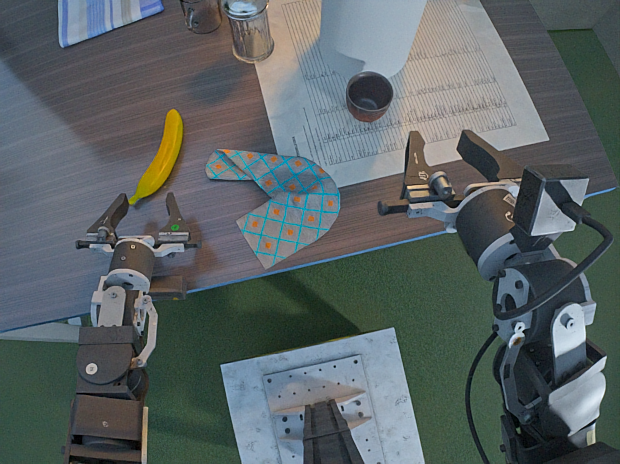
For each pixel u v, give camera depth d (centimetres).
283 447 80.5
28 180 68.8
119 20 75.6
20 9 79.0
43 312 63.3
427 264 138.9
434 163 70.4
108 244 55.3
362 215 68.1
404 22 59.4
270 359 85.7
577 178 24.9
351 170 69.8
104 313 44.9
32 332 85.4
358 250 66.7
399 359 86.0
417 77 74.5
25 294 63.9
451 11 78.7
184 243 56.6
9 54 75.8
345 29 62.2
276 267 65.9
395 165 70.2
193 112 72.1
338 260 138.7
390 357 86.1
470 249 33.0
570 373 27.2
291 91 73.2
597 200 145.6
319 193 67.2
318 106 72.6
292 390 83.3
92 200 68.0
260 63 74.6
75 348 130.0
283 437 80.1
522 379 30.9
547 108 73.8
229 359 130.7
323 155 70.4
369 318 134.5
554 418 27.8
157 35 76.2
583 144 72.3
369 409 82.0
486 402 128.3
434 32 77.2
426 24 77.6
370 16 57.4
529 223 26.2
